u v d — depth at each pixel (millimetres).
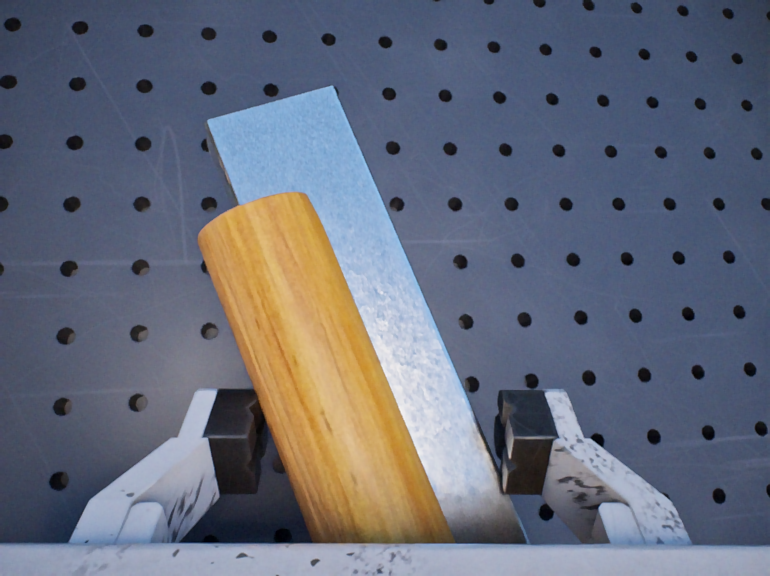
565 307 254
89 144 236
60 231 227
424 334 142
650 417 250
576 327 253
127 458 214
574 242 262
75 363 218
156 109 244
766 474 253
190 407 133
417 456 134
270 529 217
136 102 243
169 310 227
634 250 266
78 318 221
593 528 112
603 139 275
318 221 140
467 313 247
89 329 221
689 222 274
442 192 257
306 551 94
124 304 225
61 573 90
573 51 283
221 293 137
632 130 279
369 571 90
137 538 104
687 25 298
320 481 126
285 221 134
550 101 282
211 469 129
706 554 94
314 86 257
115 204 233
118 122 240
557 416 131
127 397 218
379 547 95
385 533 123
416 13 273
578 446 123
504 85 273
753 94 295
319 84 258
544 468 130
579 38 285
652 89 286
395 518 124
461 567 91
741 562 92
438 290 247
